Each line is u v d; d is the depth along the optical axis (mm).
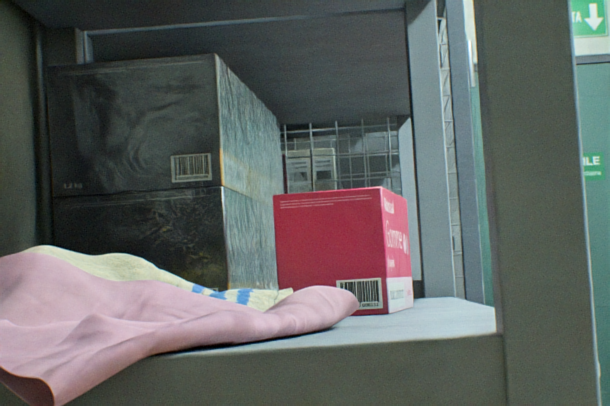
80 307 614
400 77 1921
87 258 682
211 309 623
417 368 471
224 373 475
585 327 465
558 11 472
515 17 473
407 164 2355
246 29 1494
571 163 469
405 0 1391
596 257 4494
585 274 466
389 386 471
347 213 847
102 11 1353
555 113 470
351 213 847
